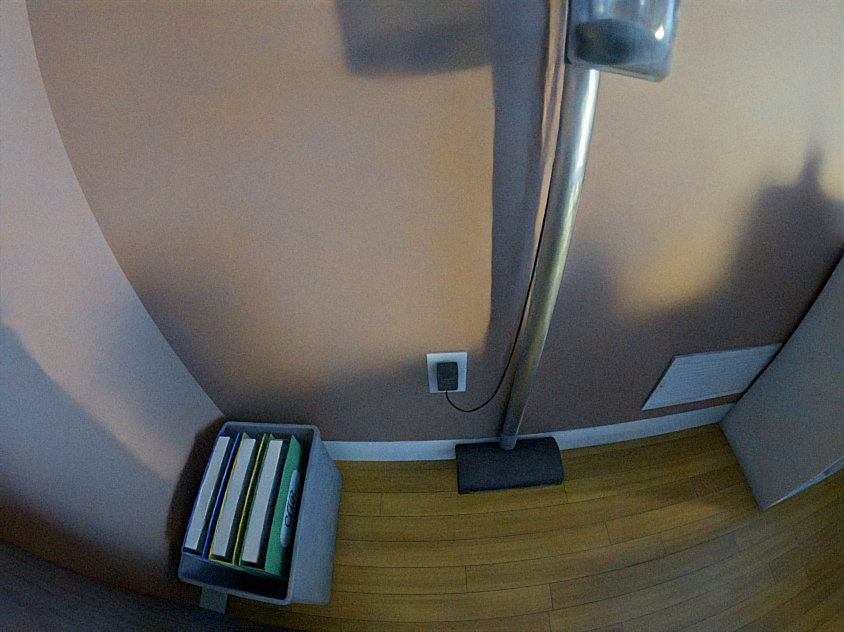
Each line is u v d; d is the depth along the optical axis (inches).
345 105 12.62
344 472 32.65
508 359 24.03
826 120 11.05
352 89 12.18
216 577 19.35
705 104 12.09
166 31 8.90
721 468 29.69
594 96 10.77
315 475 24.51
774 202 15.34
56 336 11.72
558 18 10.25
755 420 27.93
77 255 13.18
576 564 24.88
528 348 20.79
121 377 16.66
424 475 32.51
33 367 10.01
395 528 28.35
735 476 28.60
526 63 11.65
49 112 9.22
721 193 15.31
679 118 12.76
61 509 9.93
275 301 19.65
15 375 8.82
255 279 18.45
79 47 7.83
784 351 24.46
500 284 19.52
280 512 19.61
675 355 24.98
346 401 26.92
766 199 15.27
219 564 17.38
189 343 21.88
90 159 11.89
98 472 13.34
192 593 18.19
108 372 15.56
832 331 18.65
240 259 17.45
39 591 3.29
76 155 11.49
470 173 15.06
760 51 9.61
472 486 27.82
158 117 11.49
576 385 26.73
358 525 28.47
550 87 12.32
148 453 18.11
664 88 11.87
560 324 21.89
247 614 20.88
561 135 12.22
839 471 24.95
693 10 9.10
